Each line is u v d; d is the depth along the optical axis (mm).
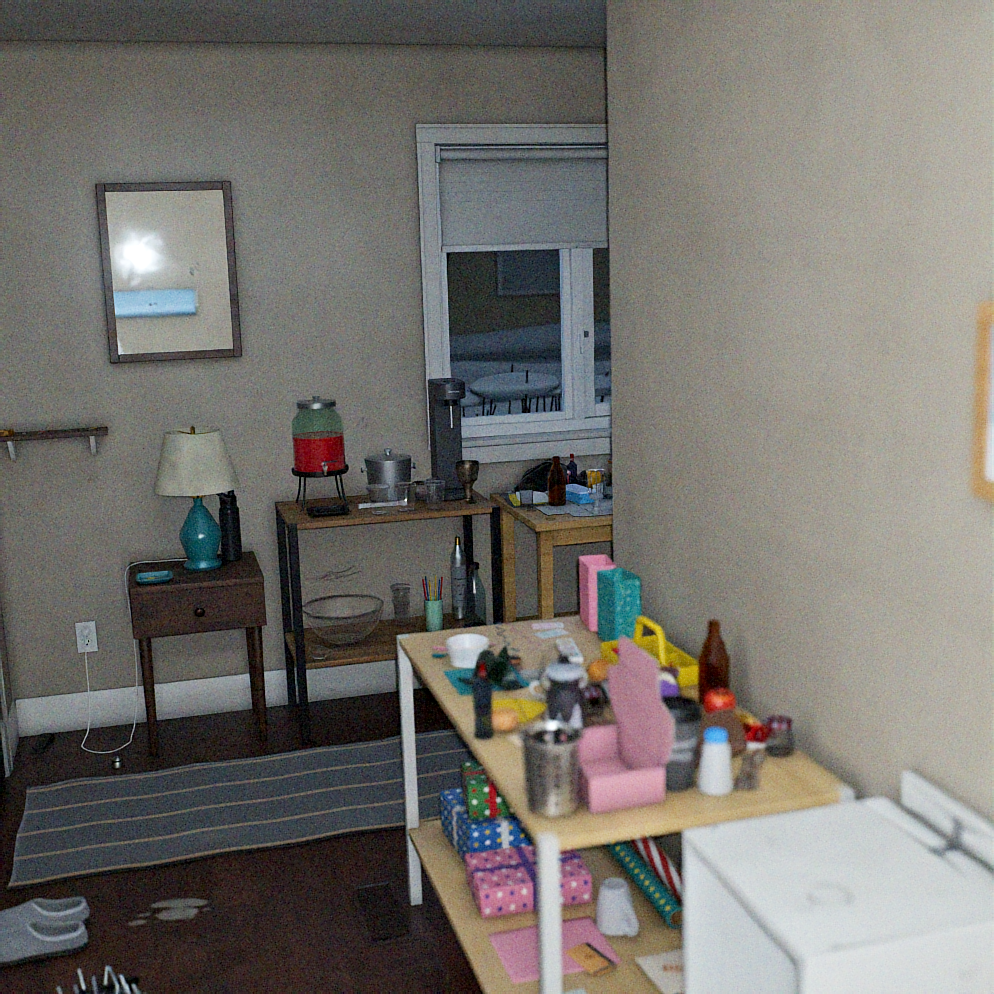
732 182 2498
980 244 1778
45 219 4274
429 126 4559
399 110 4537
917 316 1938
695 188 2664
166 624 4231
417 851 3146
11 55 4154
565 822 2113
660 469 2972
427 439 4784
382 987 2927
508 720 2503
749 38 2381
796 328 2301
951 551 1902
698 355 2717
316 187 4505
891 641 2080
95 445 4414
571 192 4821
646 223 2933
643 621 2834
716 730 2208
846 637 2218
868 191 2039
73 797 4006
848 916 1732
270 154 4441
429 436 4766
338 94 4468
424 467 4801
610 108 3091
